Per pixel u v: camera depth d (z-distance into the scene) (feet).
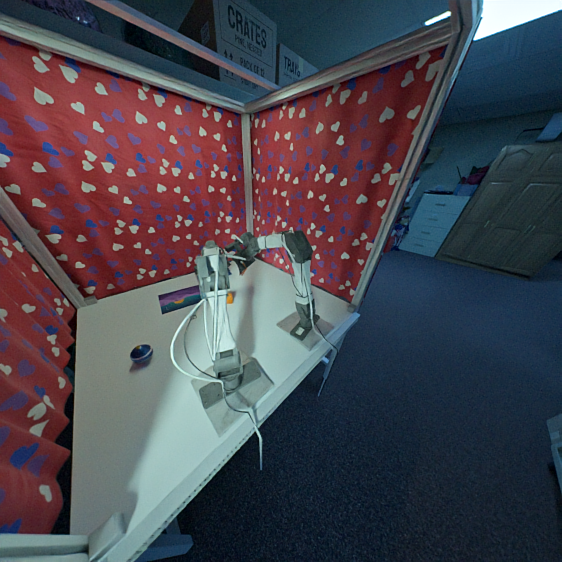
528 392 4.495
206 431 1.552
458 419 3.902
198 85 2.967
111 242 2.966
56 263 2.558
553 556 2.468
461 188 11.221
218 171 3.654
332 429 3.652
